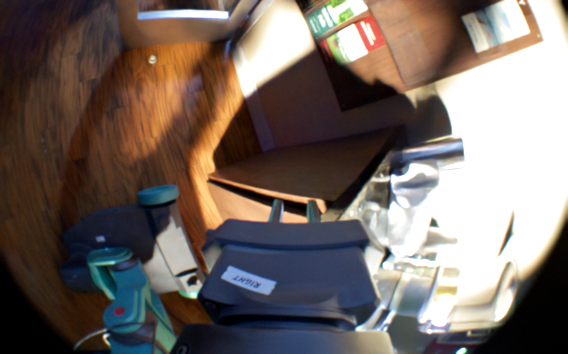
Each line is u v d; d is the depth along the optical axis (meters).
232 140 1.021
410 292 0.237
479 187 0.253
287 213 0.280
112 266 0.262
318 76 0.689
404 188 0.279
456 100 0.313
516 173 0.136
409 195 0.243
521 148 0.128
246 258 0.071
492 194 0.206
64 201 0.355
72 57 0.495
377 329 0.173
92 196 0.477
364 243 0.072
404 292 0.251
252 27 0.939
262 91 1.004
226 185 0.575
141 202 0.532
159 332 0.107
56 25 0.387
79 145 0.491
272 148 1.037
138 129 0.716
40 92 0.339
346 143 0.519
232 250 0.077
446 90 0.334
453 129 0.332
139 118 0.730
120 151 0.634
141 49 0.785
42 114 0.346
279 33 0.793
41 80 0.343
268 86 0.951
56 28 0.391
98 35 0.610
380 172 0.261
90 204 0.456
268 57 0.896
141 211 0.513
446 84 0.330
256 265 0.066
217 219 0.842
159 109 0.805
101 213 0.410
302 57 0.727
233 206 0.522
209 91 1.003
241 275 0.059
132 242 0.439
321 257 0.069
